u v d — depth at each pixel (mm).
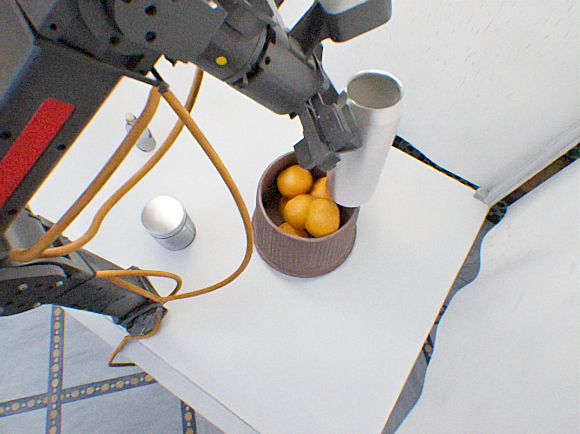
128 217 722
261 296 670
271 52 260
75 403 1303
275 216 684
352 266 694
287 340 644
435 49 581
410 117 734
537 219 556
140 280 533
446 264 699
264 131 800
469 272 1499
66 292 366
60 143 223
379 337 648
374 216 732
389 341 646
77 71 194
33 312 1412
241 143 788
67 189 741
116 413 1293
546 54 490
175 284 676
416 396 1329
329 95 386
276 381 620
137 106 818
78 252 380
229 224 720
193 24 200
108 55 201
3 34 186
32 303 315
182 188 747
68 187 743
